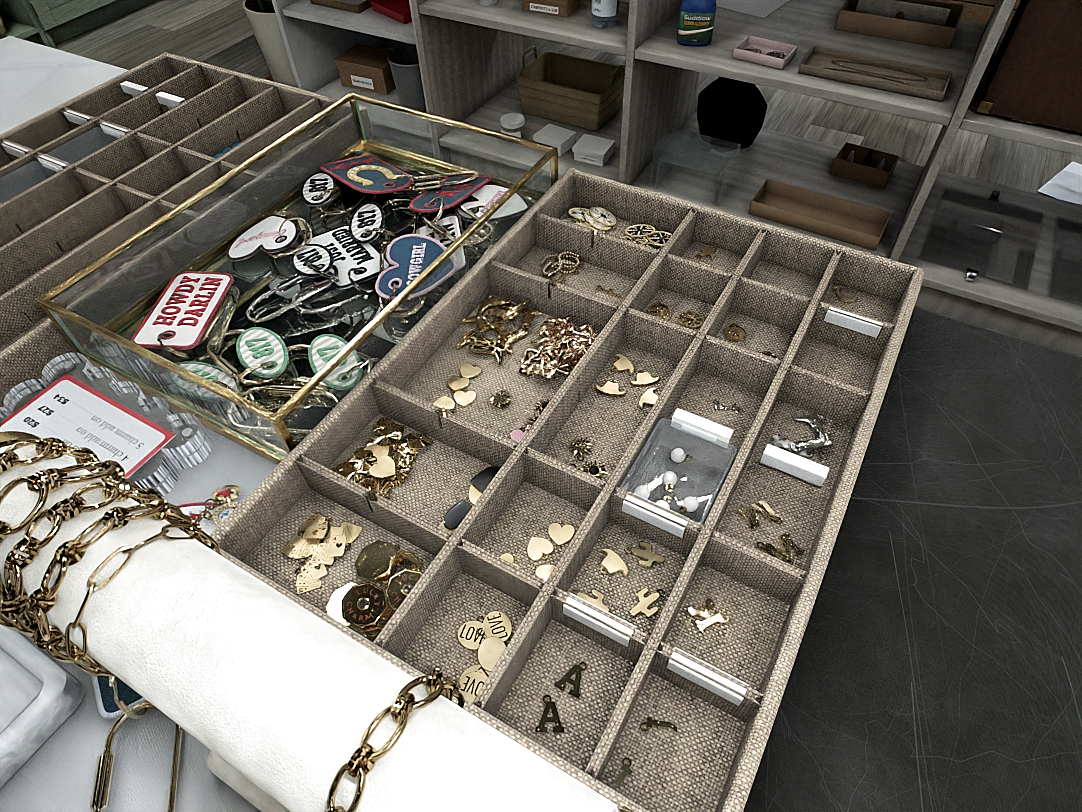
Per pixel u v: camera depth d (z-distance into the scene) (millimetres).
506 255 445
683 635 297
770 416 373
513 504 342
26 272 467
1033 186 2069
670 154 2012
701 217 458
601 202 492
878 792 261
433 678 163
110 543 184
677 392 370
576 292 407
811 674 290
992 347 409
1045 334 1608
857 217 1785
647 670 269
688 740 270
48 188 504
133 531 189
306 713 154
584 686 284
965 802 258
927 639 298
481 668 289
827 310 392
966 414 377
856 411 358
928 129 2297
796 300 398
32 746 272
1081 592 309
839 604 309
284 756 152
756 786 263
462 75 2089
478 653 291
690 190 1890
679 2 1734
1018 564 319
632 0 1521
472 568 310
